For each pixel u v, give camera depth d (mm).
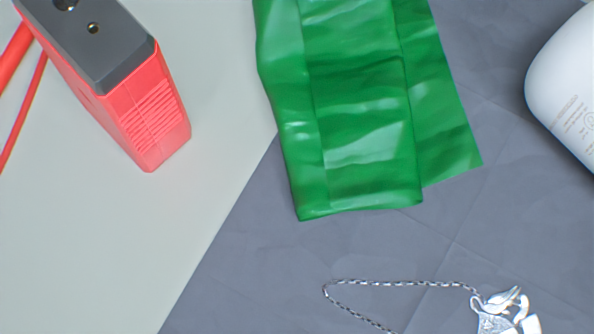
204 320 542
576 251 544
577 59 496
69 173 564
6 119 573
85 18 436
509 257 545
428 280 543
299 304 542
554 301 538
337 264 547
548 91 508
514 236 547
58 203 560
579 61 496
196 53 579
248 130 567
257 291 544
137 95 461
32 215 559
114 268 551
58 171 565
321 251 549
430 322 537
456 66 572
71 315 545
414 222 551
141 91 461
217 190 559
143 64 442
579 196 551
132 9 587
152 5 588
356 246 549
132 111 470
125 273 550
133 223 556
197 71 577
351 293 543
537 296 539
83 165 565
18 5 443
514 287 539
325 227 552
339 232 551
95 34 434
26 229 557
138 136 497
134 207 559
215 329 540
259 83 574
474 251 546
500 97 567
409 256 546
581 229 547
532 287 540
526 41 574
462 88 569
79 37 434
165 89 479
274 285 545
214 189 560
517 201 552
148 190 561
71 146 568
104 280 549
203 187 560
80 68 431
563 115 509
